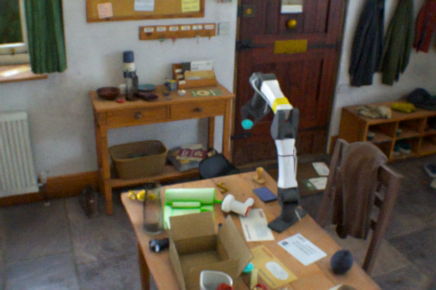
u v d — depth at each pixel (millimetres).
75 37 2954
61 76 3022
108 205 3157
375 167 1955
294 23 3552
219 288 1125
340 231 2180
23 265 2669
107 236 2981
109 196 3131
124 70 3101
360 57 3835
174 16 3133
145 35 3115
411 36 3907
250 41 3458
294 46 3650
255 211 1980
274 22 3525
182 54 3292
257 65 3600
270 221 1918
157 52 3214
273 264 1667
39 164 3210
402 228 3191
